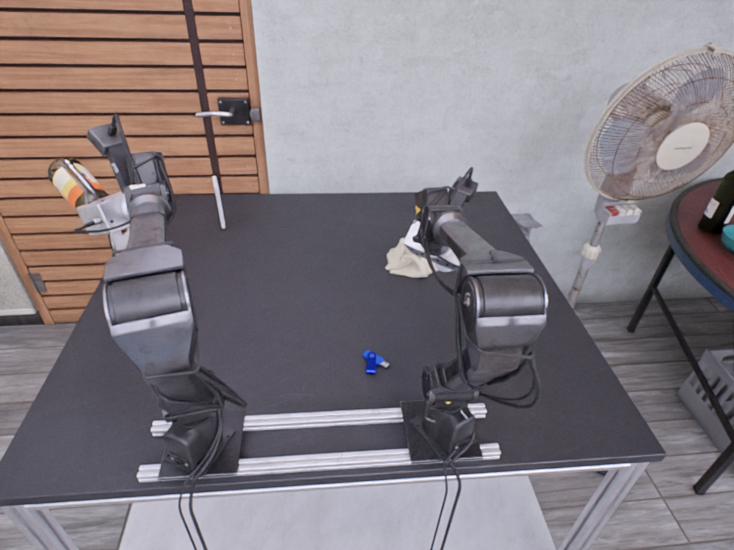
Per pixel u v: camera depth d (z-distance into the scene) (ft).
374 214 4.989
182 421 2.472
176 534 4.226
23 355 6.778
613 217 5.104
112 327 1.609
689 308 8.128
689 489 5.538
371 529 4.320
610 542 5.036
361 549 4.182
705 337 7.574
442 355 3.444
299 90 5.504
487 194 5.432
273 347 3.446
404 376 3.276
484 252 1.965
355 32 5.197
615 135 4.444
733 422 5.733
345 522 4.361
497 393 3.189
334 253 4.404
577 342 3.598
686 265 5.069
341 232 4.691
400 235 4.686
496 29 5.336
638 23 5.463
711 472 5.271
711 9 5.457
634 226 7.255
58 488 2.574
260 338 3.513
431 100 5.742
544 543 4.277
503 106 5.885
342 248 4.473
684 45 5.672
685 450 5.945
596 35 5.492
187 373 1.800
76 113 5.510
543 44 5.489
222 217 4.549
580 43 5.527
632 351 7.271
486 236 4.728
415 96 5.692
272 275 4.111
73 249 6.569
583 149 6.365
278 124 5.717
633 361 7.108
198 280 4.021
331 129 5.825
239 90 5.550
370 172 6.230
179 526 4.281
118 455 2.739
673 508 5.352
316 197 5.233
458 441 2.654
